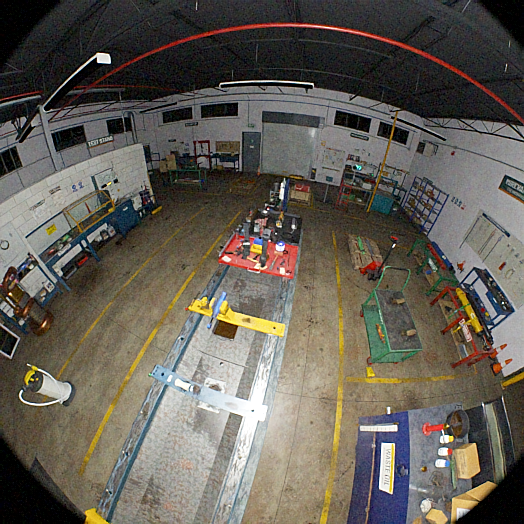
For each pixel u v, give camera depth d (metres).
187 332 1.356
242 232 2.561
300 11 1.192
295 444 1.270
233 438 0.820
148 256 3.410
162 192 6.321
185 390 0.950
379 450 0.836
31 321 1.406
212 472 0.625
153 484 0.453
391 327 1.830
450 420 0.609
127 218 3.890
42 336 1.460
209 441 0.811
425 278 3.403
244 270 2.202
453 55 0.856
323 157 7.443
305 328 2.482
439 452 0.474
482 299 2.391
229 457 0.704
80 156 4.353
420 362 1.908
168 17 1.073
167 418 0.864
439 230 4.460
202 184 7.019
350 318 2.623
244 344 1.476
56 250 2.083
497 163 1.961
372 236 4.664
